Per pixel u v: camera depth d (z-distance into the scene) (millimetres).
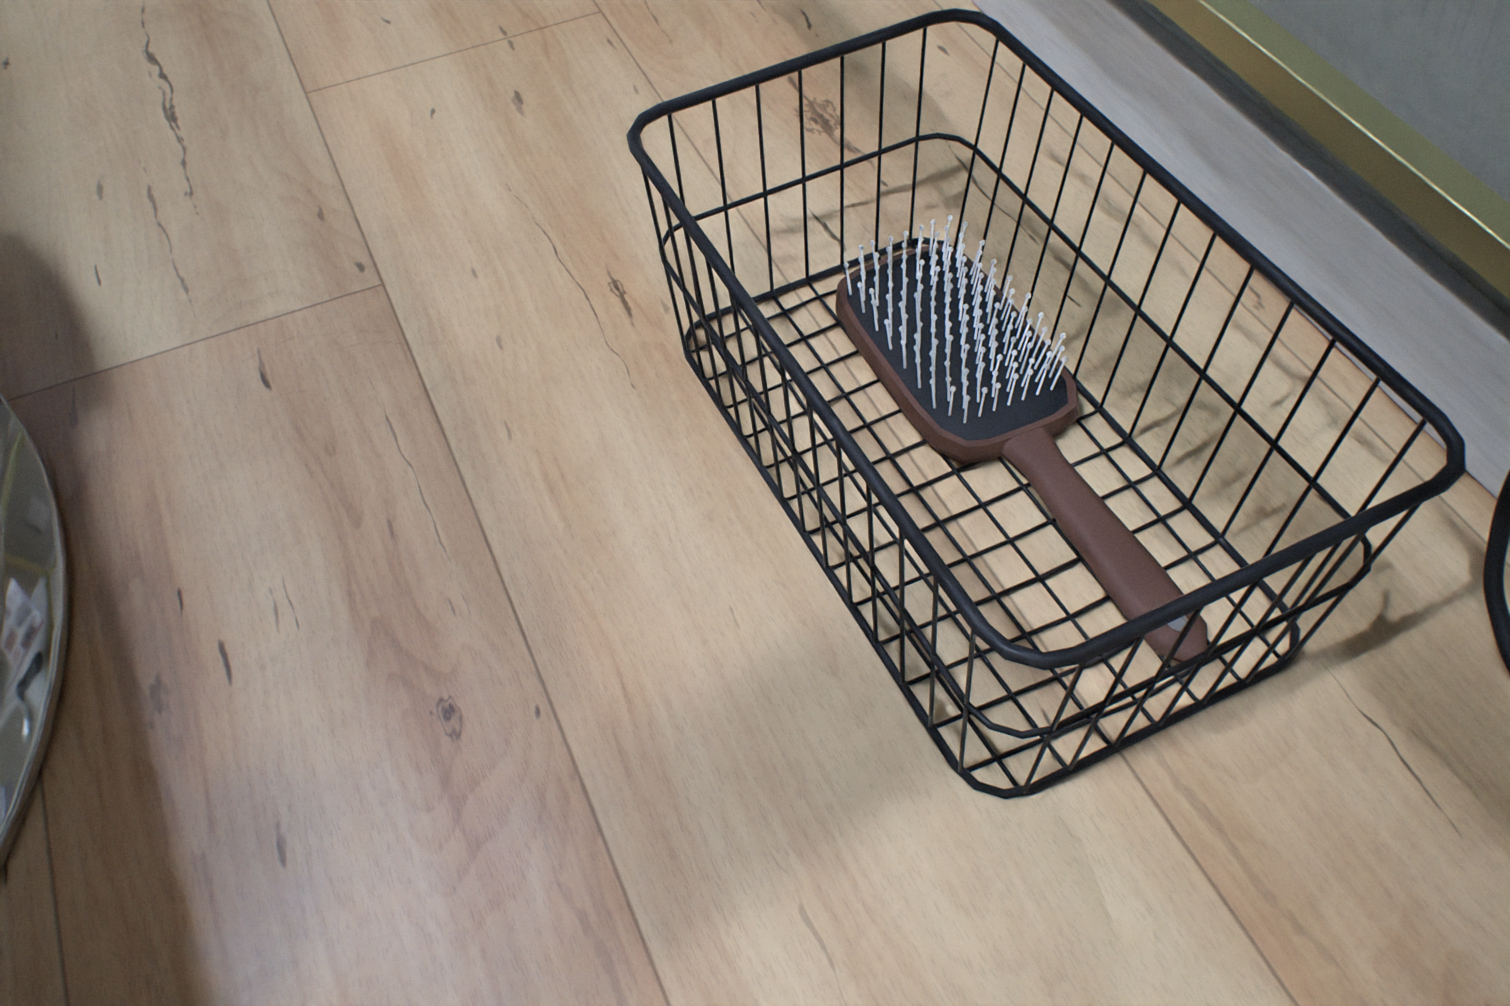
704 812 505
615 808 507
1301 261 641
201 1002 469
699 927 477
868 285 656
